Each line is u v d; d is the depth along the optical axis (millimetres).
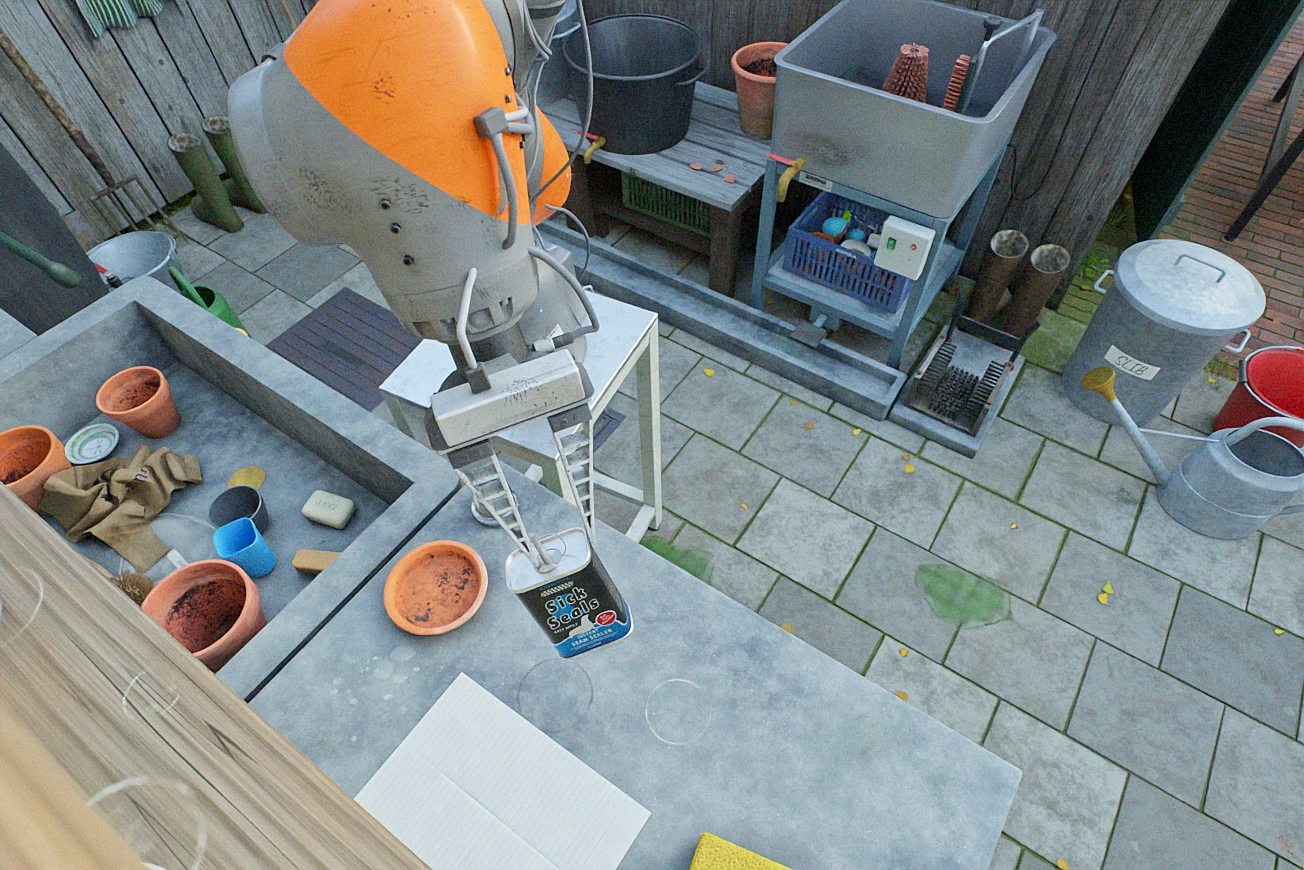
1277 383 2192
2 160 1543
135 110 2739
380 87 364
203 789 382
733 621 983
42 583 455
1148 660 1830
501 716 911
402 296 440
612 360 1367
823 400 2357
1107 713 1755
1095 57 1940
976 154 1771
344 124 369
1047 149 2231
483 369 434
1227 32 2454
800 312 2601
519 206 441
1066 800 1642
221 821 373
